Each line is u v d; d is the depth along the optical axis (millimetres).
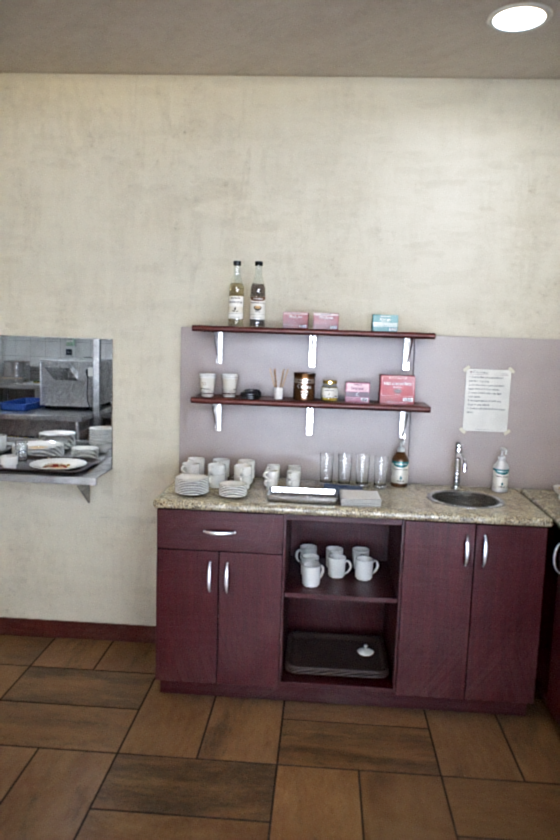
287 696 2993
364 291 3228
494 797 2408
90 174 3240
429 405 3263
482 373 3226
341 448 3316
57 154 3239
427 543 2808
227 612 2900
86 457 3648
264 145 3174
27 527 3480
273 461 3345
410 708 2965
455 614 2838
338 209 3189
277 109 3151
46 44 2865
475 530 2790
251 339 3278
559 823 2289
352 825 2247
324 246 3214
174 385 3341
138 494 3421
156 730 2742
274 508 2809
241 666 2926
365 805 2345
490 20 2498
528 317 3196
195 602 2903
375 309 3235
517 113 3088
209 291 3274
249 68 3052
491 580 2811
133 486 3418
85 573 3491
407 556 2820
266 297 3260
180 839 2160
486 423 3254
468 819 2293
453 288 3201
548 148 3098
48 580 3508
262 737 2719
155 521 3433
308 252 3222
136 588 3484
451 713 2939
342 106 3131
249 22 2598
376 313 3237
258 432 3332
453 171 3136
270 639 2902
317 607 3425
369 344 3246
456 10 2449
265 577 2870
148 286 3289
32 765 2498
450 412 3261
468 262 3182
